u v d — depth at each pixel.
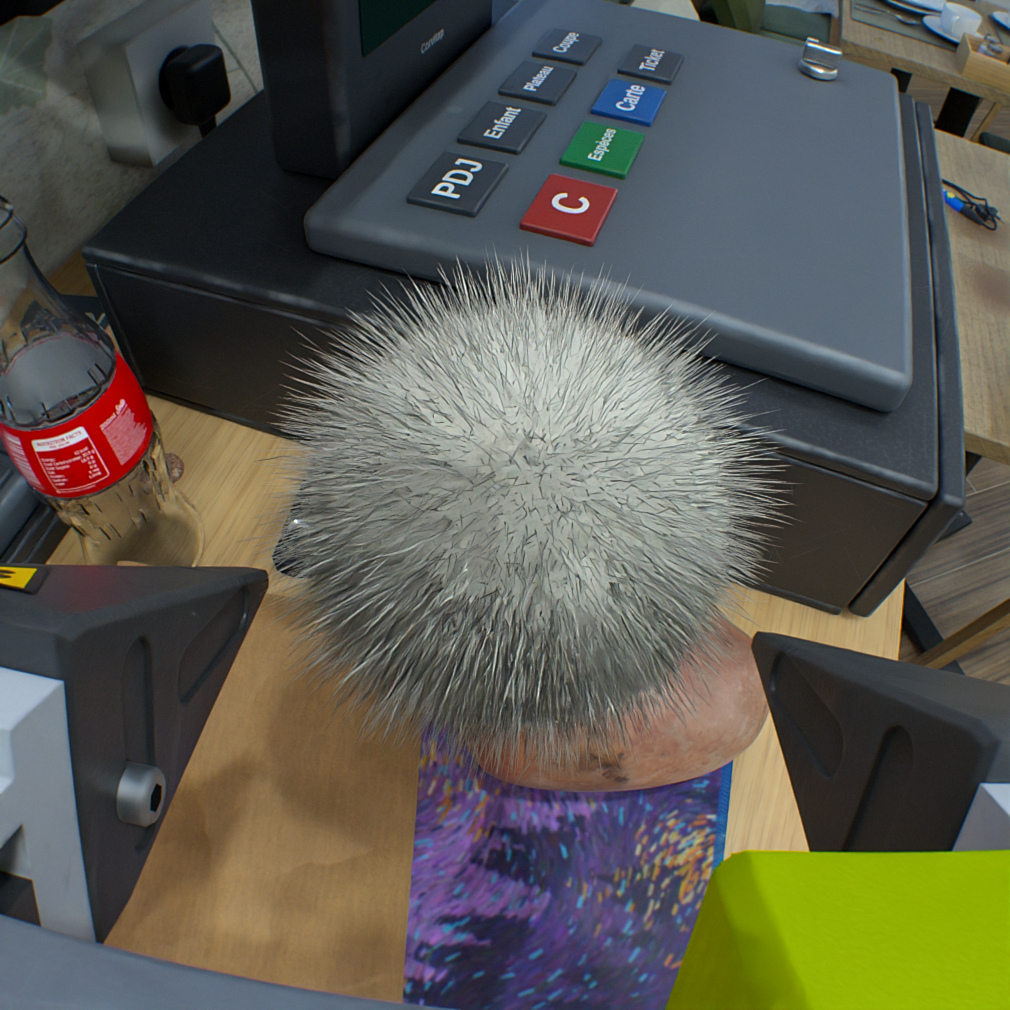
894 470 0.248
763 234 0.288
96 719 0.061
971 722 0.060
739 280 0.270
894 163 0.331
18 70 0.353
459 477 0.094
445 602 0.096
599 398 0.098
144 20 0.399
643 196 0.298
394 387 0.102
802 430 0.256
